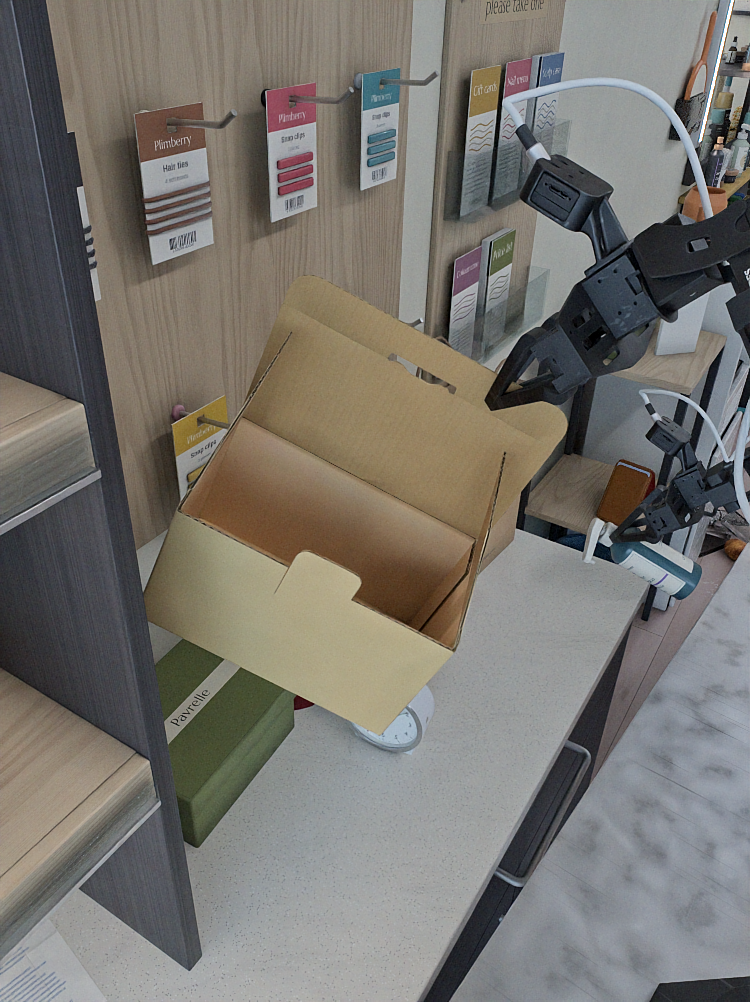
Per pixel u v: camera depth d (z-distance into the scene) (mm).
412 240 1290
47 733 622
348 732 1010
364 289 1183
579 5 1550
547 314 1954
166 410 909
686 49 2247
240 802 924
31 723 630
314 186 950
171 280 853
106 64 708
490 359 1732
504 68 1341
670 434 1072
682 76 2297
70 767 597
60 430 436
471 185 1327
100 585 527
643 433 2274
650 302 519
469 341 1525
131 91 738
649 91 540
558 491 2196
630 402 2253
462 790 945
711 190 2133
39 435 426
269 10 851
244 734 897
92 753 608
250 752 922
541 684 1084
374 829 900
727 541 2759
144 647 557
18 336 450
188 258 864
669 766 940
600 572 1283
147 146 728
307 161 918
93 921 808
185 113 753
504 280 1562
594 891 813
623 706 2194
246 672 973
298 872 856
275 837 889
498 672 1100
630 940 773
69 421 440
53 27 656
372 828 901
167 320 866
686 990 729
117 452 477
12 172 391
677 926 786
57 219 394
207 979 766
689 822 880
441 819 912
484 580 1260
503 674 1097
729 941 775
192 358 918
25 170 386
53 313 424
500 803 931
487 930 1045
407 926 812
